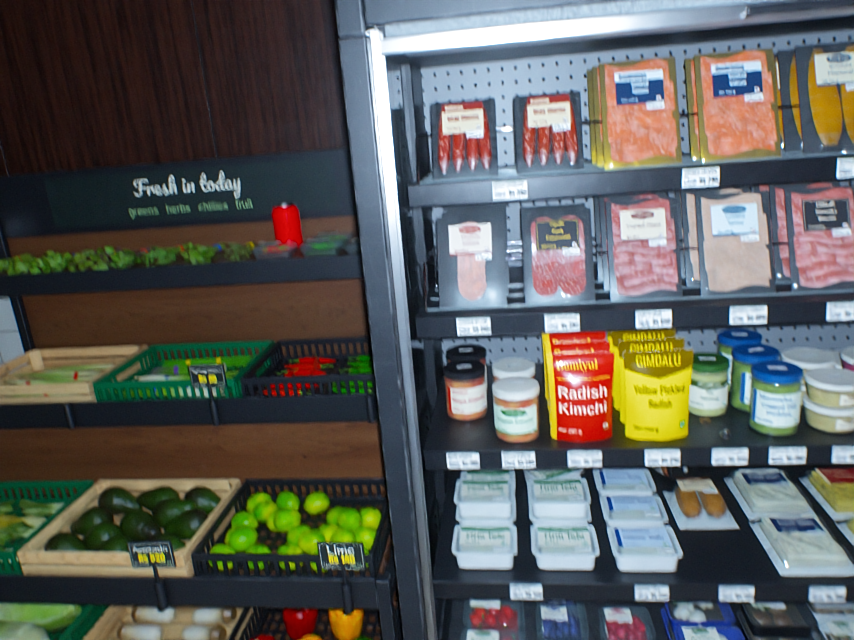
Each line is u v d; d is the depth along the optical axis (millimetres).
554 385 1208
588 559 1255
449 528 1433
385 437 1062
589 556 1252
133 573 1300
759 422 1192
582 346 1254
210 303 1814
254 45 1630
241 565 1324
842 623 1405
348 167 1655
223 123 1696
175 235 1767
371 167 936
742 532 1339
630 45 1314
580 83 1437
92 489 1553
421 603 1153
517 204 1529
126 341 1879
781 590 1186
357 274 1500
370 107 912
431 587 1215
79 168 1776
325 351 1791
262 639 1432
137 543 1244
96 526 1378
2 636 1473
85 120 1735
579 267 1211
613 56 1413
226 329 1832
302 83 1644
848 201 1154
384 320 1003
